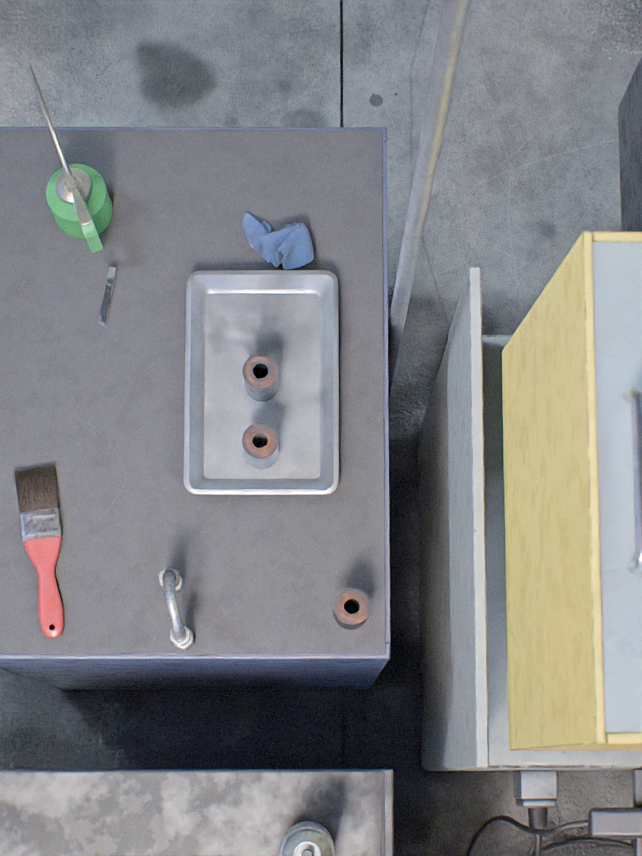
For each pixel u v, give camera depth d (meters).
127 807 2.490
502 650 2.610
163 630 2.489
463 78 3.578
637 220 2.259
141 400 2.544
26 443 2.532
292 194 2.596
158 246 2.582
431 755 3.060
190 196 2.595
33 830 2.484
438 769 3.004
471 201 3.535
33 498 2.505
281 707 3.366
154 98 3.567
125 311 2.566
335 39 3.590
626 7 3.605
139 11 3.597
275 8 3.600
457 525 2.514
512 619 2.232
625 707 2.597
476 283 2.331
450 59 1.635
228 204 2.593
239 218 2.590
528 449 2.129
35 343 2.557
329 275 2.546
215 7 3.600
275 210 2.592
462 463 2.431
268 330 2.559
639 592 2.436
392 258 3.514
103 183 2.509
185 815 2.489
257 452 2.437
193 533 2.512
